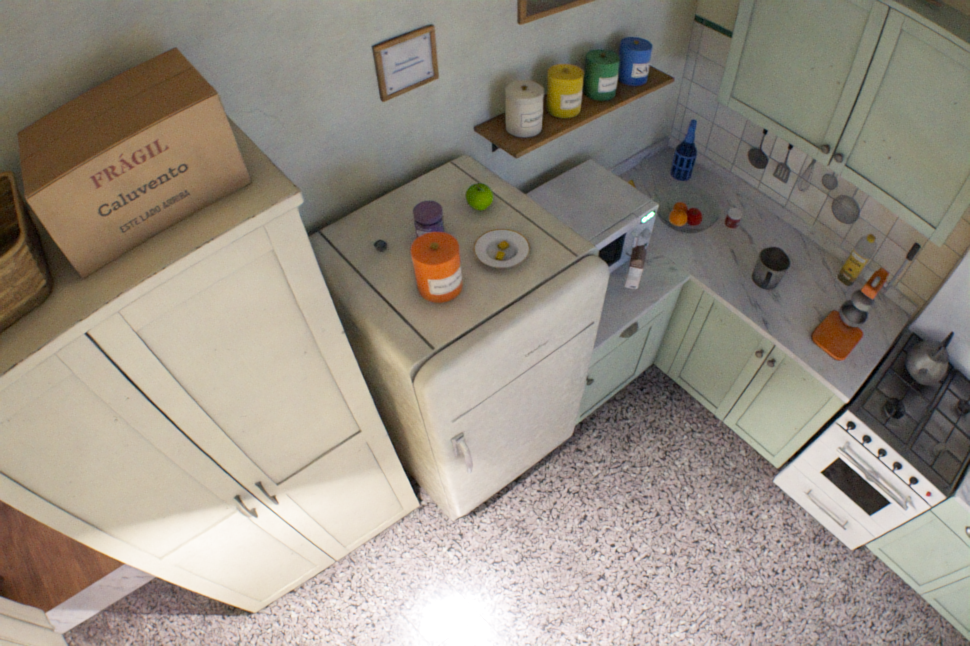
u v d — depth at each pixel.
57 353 0.885
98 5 0.910
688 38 2.335
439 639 2.275
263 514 1.733
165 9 1.021
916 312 2.169
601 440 2.844
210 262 1.017
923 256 2.010
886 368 2.074
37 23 0.838
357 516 2.237
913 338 2.153
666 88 2.492
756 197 2.569
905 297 2.168
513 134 1.859
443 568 2.477
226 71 1.227
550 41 1.848
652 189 2.630
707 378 2.693
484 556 2.510
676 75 2.473
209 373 1.205
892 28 1.368
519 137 1.860
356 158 1.679
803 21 1.610
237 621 2.287
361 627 2.302
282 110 1.406
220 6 1.103
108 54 1.000
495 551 2.524
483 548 2.533
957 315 1.925
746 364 2.400
